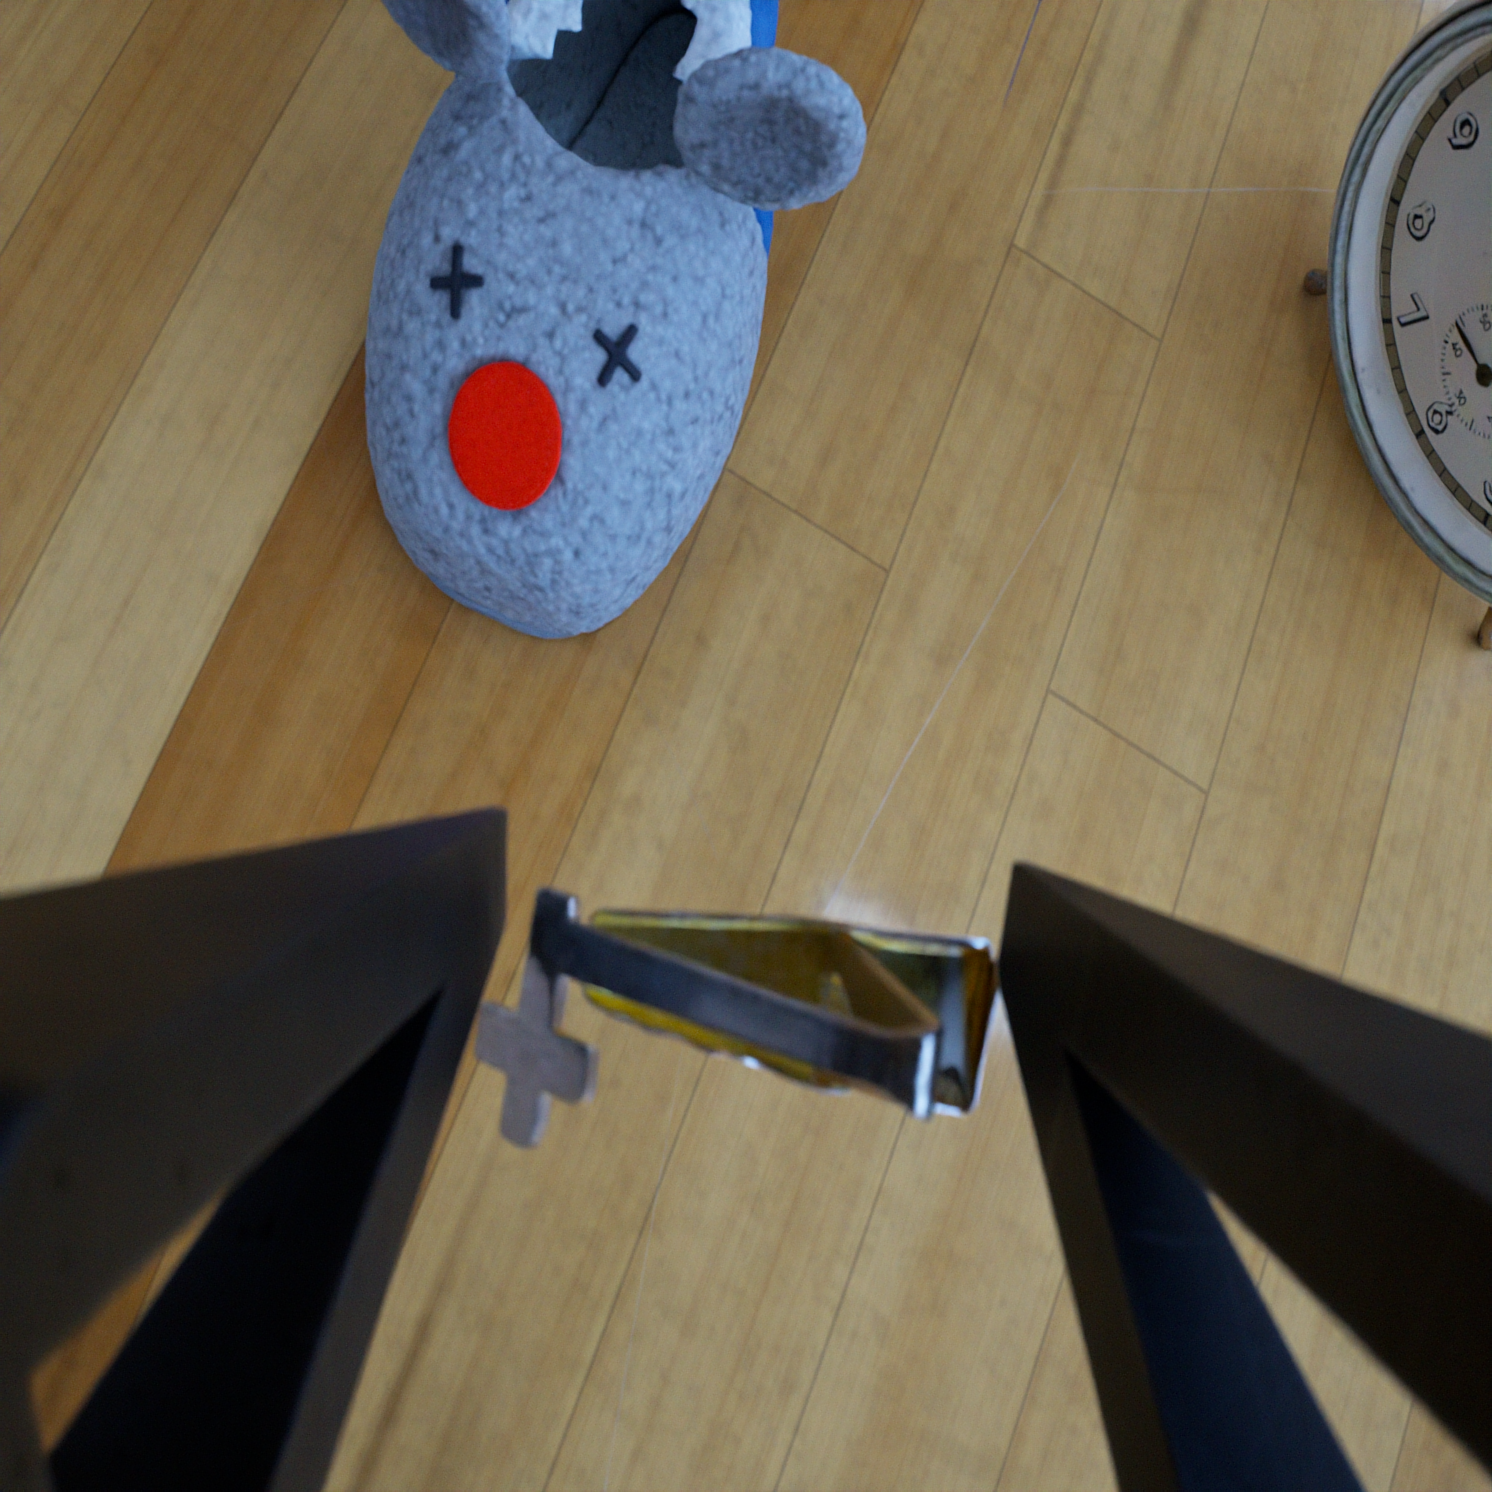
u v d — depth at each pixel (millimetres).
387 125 302
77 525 273
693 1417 255
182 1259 88
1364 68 345
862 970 116
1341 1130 68
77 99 293
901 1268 266
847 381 304
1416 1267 61
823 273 309
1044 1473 261
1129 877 289
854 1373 260
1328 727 303
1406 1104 67
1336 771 301
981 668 294
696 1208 263
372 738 273
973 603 297
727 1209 264
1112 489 308
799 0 324
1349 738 303
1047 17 333
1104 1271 98
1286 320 324
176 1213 63
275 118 299
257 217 293
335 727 272
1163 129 331
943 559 298
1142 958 94
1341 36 346
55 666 267
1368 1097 67
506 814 122
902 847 284
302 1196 93
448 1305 253
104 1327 243
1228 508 311
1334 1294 67
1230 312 322
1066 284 317
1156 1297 94
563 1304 256
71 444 277
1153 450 311
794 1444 256
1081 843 289
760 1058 124
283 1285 88
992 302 314
